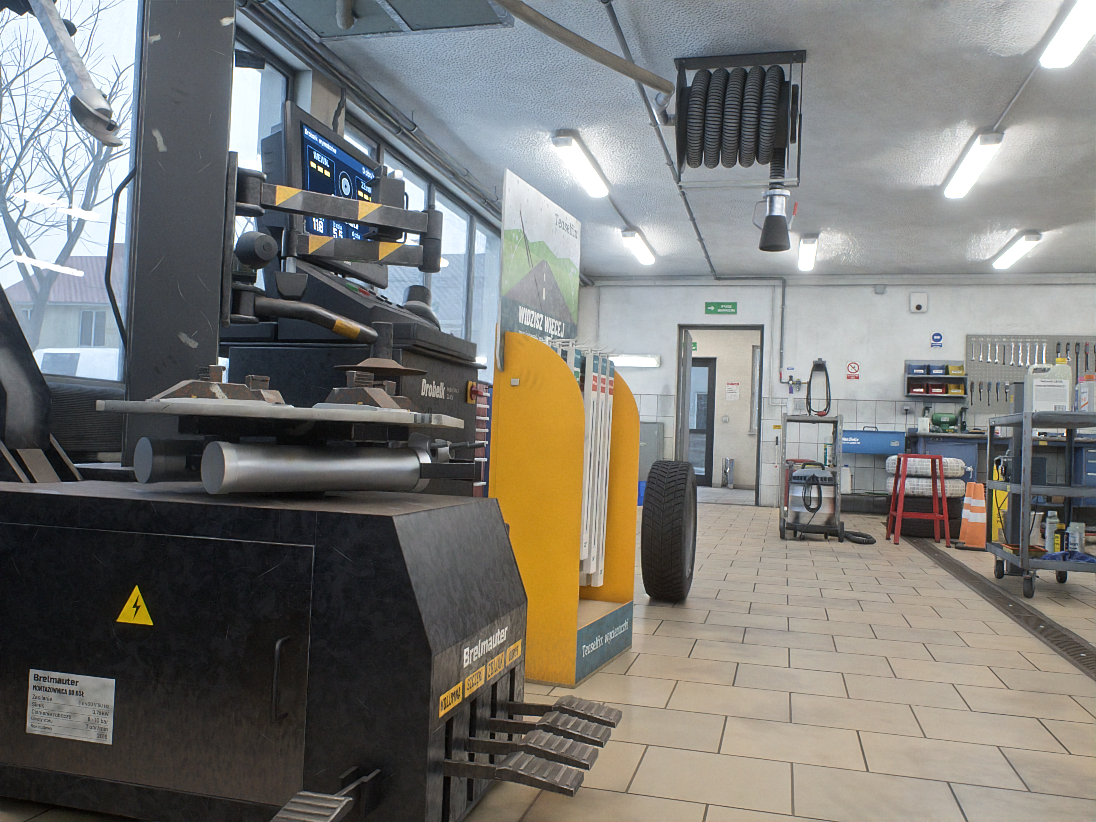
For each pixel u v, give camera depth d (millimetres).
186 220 1986
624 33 4439
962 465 7233
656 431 10197
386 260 2299
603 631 2585
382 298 2649
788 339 10318
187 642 1391
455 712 1393
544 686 2380
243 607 1370
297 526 1351
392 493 1809
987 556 6002
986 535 4961
